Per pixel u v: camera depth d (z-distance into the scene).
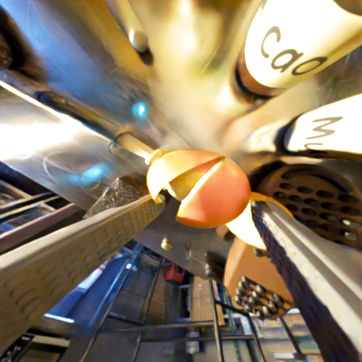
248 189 0.057
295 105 0.102
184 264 0.253
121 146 0.114
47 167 0.147
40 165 0.146
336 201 0.095
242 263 0.129
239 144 0.121
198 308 1.545
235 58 0.090
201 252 0.226
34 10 0.082
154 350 1.240
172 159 0.064
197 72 0.095
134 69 0.096
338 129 0.070
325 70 0.090
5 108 0.115
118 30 0.085
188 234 0.200
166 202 0.146
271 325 1.171
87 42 0.089
